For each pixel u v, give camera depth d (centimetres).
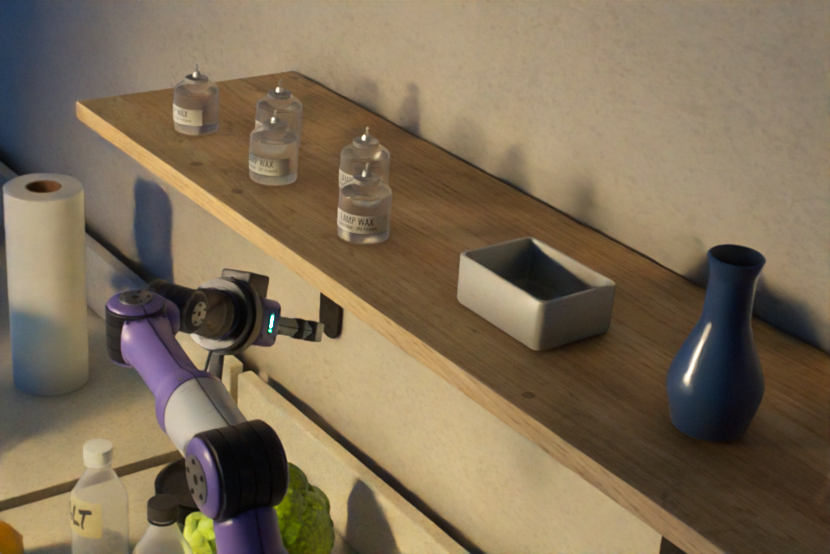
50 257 191.6
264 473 106.3
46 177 195.5
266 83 166.2
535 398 105.6
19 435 190.6
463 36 144.7
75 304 196.6
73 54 222.0
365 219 126.4
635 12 125.0
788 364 112.8
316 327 144.1
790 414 105.9
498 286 113.7
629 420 103.6
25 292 193.7
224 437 106.6
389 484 172.4
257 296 134.3
